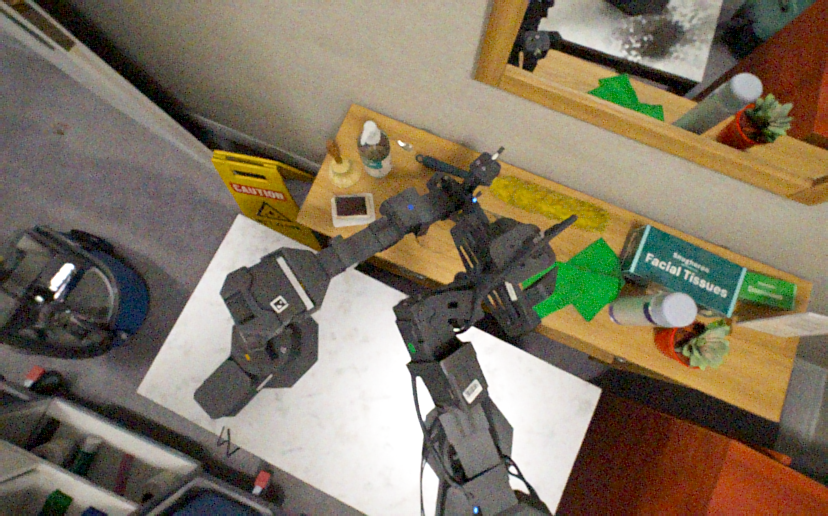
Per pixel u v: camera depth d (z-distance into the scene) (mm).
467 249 449
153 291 1663
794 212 698
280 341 794
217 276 898
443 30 622
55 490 1058
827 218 678
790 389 1596
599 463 1254
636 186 824
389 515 815
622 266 843
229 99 1323
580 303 855
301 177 1466
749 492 840
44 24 785
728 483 842
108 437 1372
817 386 1505
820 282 894
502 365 866
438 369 351
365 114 938
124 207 1725
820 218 685
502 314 436
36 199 1730
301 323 872
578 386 859
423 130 956
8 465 1014
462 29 604
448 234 889
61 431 1375
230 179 1223
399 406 851
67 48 843
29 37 1015
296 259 519
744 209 749
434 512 816
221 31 909
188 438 1565
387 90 861
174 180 1746
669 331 797
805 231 737
